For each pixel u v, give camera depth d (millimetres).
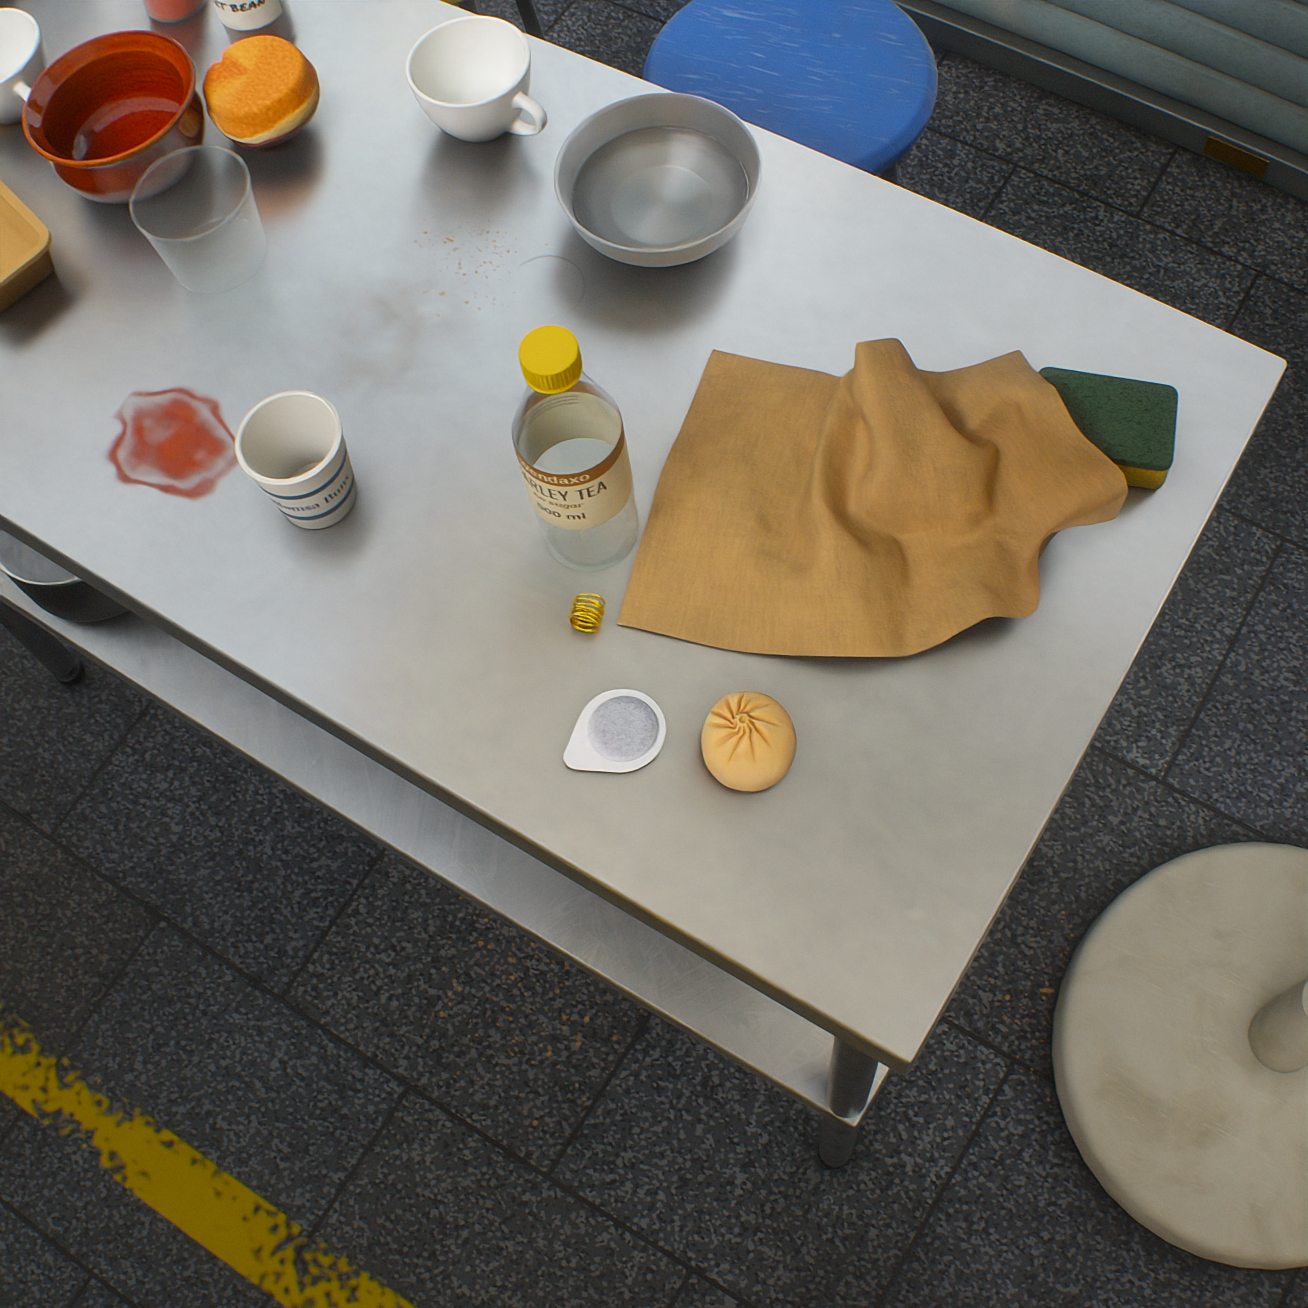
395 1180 1857
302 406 1053
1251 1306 1719
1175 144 2393
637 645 1034
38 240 1184
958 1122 1834
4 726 2141
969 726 994
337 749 1631
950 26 2452
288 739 1640
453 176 1208
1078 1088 1770
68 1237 1853
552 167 1204
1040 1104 1834
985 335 1111
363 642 1051
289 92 1179
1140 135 2404
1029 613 1002
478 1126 1876
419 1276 1809
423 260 1177
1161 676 2039
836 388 1069
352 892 2007
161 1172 1877
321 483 1033
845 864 964
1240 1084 1725
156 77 1238
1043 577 1031
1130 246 2319
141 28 1309
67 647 2183
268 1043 1935
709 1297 1776
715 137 1171
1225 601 2075
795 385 1095
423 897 1997
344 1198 1852
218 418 1133
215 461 1119
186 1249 1839
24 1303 1823
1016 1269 1760
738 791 988
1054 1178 1798
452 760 1012
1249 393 1076
